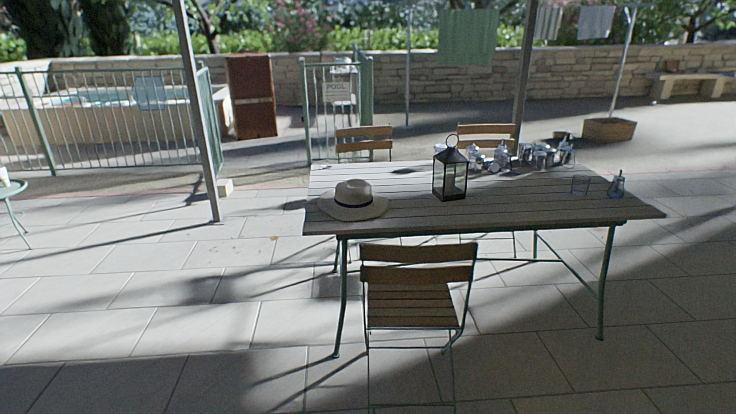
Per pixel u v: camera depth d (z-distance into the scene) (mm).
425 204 1976
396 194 2093
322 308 2456
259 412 1815
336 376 1990
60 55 9677
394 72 7896
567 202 1969
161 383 1969
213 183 3359
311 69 7773
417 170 2413
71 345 2211
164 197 4042
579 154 5047
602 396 1859
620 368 2004
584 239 3151
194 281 2732
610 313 2370
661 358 2057
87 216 3678
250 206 3811
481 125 2934
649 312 2372
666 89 8008
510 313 2385
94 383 1977
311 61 7716
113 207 3845
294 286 2663
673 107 7411
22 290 2674
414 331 2263
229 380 1979
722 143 5360
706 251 2963
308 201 2033
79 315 2437
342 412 1806
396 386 1929
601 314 2119
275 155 5216
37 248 3174
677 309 2392
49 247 3180
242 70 5530
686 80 8364
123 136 5876
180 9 2827
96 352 2162
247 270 2843
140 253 3076
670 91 8030
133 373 2029
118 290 2657
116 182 4446
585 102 7963
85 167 4661
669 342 2155
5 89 6383
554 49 7913
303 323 2339
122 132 5852
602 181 2206
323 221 1830
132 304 2523
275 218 3574
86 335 2279
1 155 5429
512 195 2056
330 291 2609
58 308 2502
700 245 3041
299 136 6034
